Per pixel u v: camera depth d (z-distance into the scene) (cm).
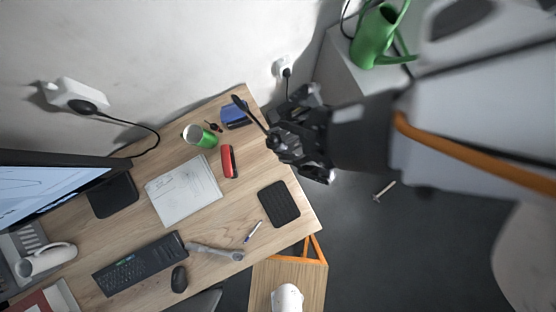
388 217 121.7
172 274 45.0
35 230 46.5
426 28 7.2
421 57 7.0
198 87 43.8
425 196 7.4
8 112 25.8
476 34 5.4
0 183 22.2
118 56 26.9
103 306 47.3
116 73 29.3
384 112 7.4
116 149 50.1
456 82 5.1
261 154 49.2
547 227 5.5
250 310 60.9
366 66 42.7
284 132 69.6
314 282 61.4
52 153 24.7
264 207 48.2
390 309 119.0
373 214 121.8
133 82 32.8
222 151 44.3
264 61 47.2
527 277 5.2
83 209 48.4
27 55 21.0
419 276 120.0
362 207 122.0
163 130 49.5
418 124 5.9
